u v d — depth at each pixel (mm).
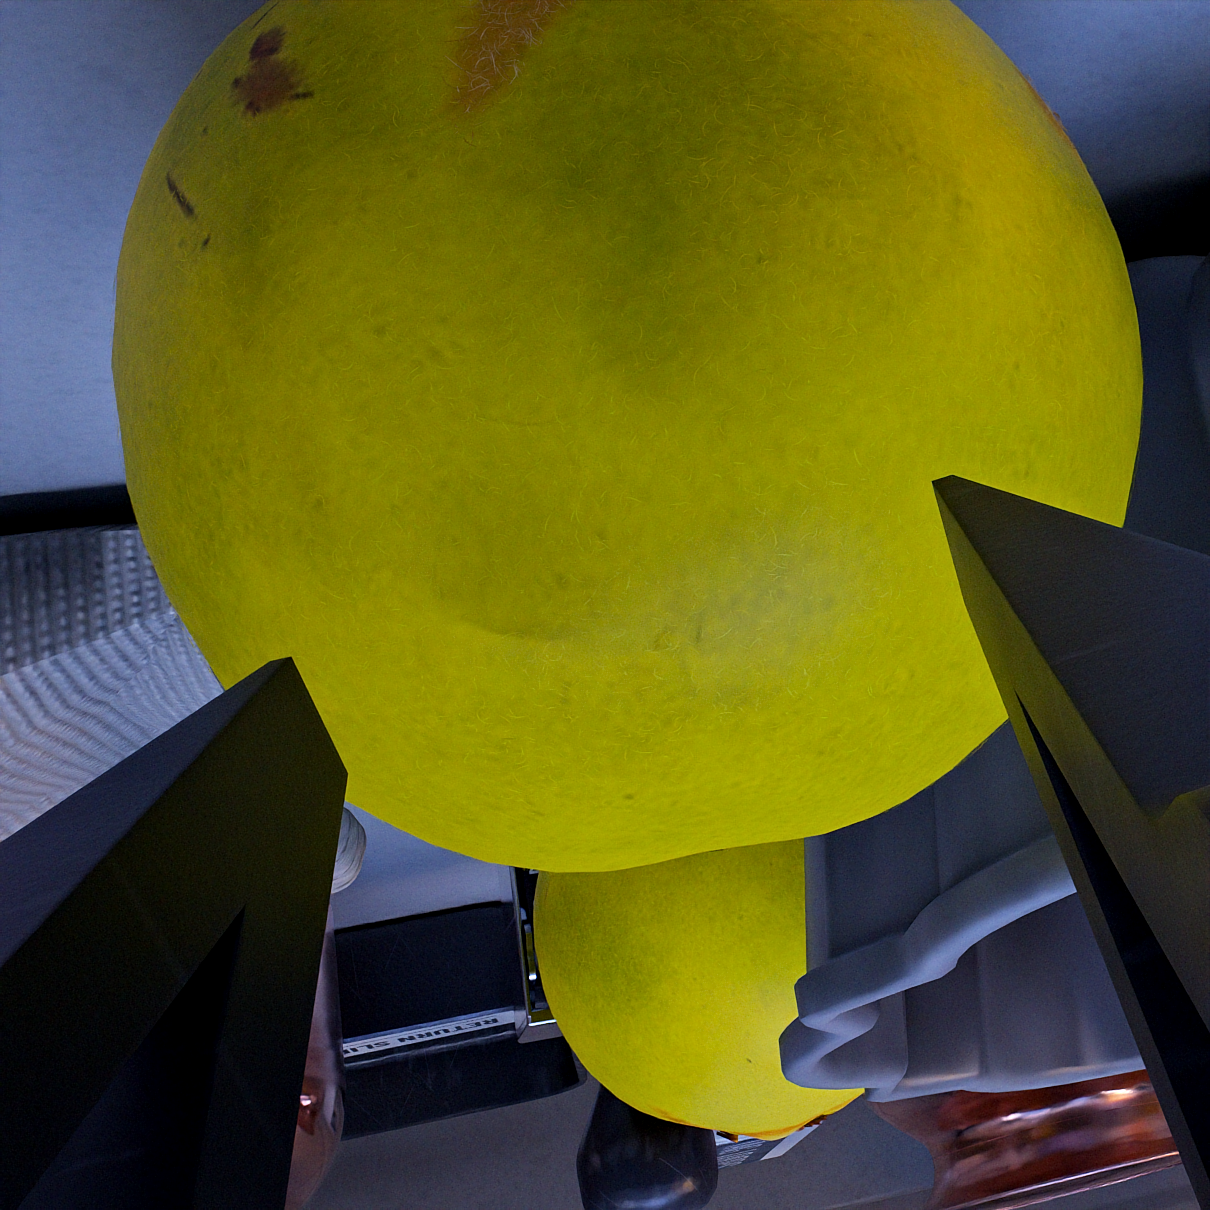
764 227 141
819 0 153
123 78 199
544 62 143
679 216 140
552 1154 735
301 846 122
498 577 139
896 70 153
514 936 455
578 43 144
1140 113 250
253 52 152
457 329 137
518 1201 726
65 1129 92
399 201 139
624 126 141
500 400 137
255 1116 110
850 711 152
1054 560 108
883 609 148
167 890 106
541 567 139
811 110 146
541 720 145
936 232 149
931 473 148
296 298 140
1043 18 226
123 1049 98
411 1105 687
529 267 138
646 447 138
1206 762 80
